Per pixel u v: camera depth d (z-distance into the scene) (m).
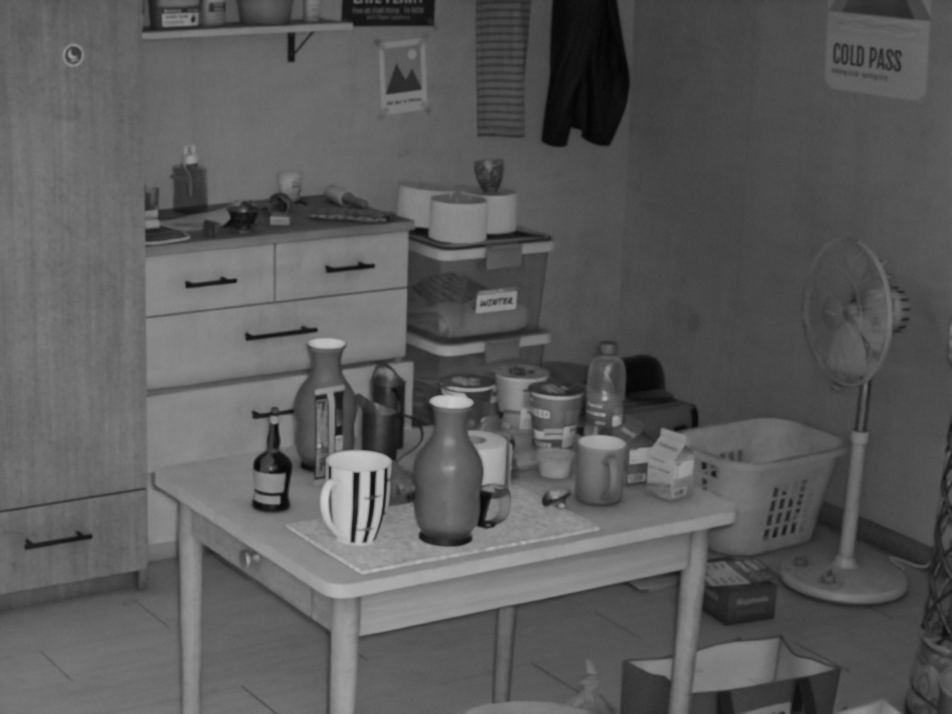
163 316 4.628
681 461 3.039
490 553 2.847
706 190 5.272
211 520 3.067
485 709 2.969
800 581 4.572
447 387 3.334
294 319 4.776
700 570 3.063
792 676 3.563
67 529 4.539
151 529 4.806
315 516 3.018
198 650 3.339
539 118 5.401
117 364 4.451
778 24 4.877
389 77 5.163
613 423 3.192
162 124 4.944
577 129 5.466
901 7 4.460
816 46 4.763
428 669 4.217
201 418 4.715
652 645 4.308
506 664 3.636
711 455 4.748
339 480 2.833
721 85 5.131
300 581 2.915
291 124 5.092
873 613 4.450
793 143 4.913
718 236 5.261
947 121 4.400
